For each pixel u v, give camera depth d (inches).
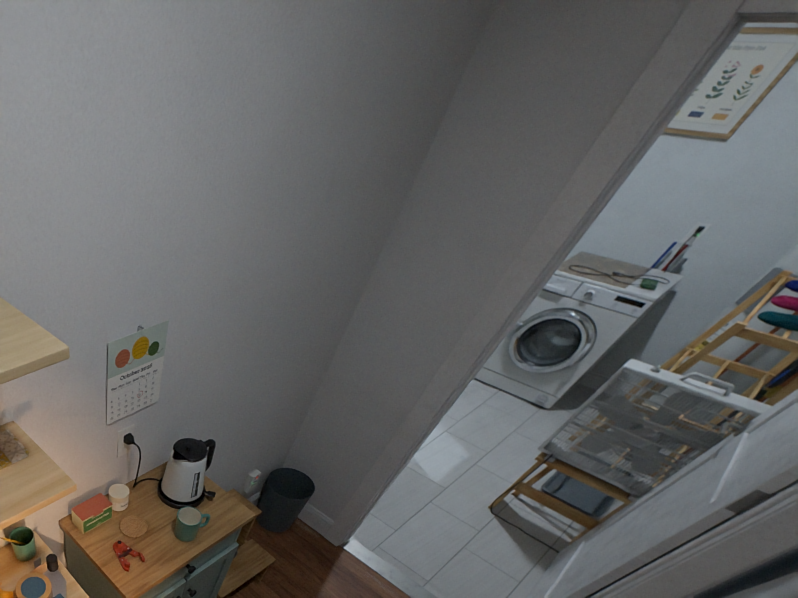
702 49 39.26
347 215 55.86
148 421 58.67
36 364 27.50
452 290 62.06
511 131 50.93
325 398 85.70
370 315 72.24
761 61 94.48
